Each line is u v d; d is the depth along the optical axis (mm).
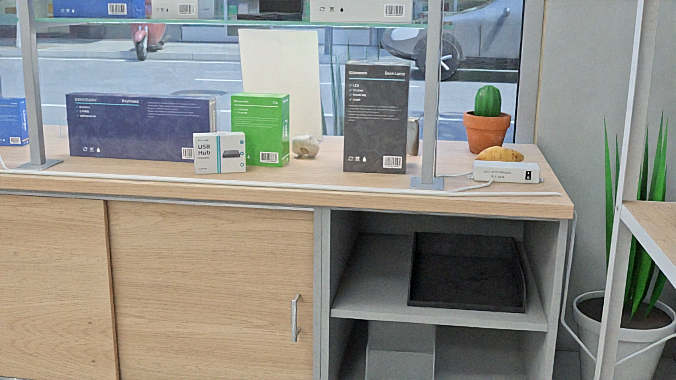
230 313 1661
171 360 1713
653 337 1772
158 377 1730
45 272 1674
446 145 1983
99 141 1757
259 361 1682
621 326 1820
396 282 1766
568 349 2181
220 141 1615
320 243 1561
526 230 2008
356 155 1653
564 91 1993
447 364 1890
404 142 1632
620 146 2010
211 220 1609
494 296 1682
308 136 1789
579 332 1906
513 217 1490
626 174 1308
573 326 2161
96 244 1638
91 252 1645
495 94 1845
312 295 1622
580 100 1994
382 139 1636
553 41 1964
